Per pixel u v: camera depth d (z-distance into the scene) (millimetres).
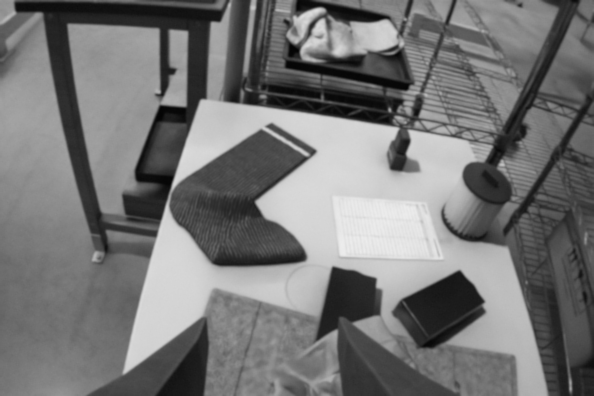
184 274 486
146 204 1208
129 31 2391
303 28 957
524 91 820
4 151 1548
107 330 1134
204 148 643
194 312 454
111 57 2156
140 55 2203
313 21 972
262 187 599
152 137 1369
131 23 784
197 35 805
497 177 571
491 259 574
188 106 924
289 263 522
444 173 693
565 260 1067
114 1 719
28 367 989
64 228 1352
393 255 554
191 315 451
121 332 1140
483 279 546
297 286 500
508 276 556
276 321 458
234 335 439
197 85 886
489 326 493
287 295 490
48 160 1558
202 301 465
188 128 966
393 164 667
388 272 534
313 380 408
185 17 746
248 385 401
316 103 1374
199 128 675
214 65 1747
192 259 503
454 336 478
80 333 1106
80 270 1253
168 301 457
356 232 572
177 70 1682
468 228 581
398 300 506
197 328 109
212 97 1581
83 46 2211
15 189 1423
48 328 1090
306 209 589
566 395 1160
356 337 105
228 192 583
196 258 505
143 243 1375
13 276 1177
